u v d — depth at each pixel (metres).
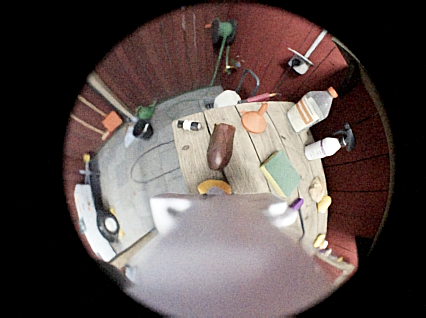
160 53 0.355
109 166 0.898
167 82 0.867
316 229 0.286
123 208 0.861
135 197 0.946
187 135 0.282
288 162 0.259
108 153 0.919
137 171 1.008
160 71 0.622
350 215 0.153
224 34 0.276
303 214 0.289
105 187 0.809
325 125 0.265
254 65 0.461
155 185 1.027
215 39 0.336
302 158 0.320
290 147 0.319
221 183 0.240
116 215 0.785
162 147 1.106
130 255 0.260
